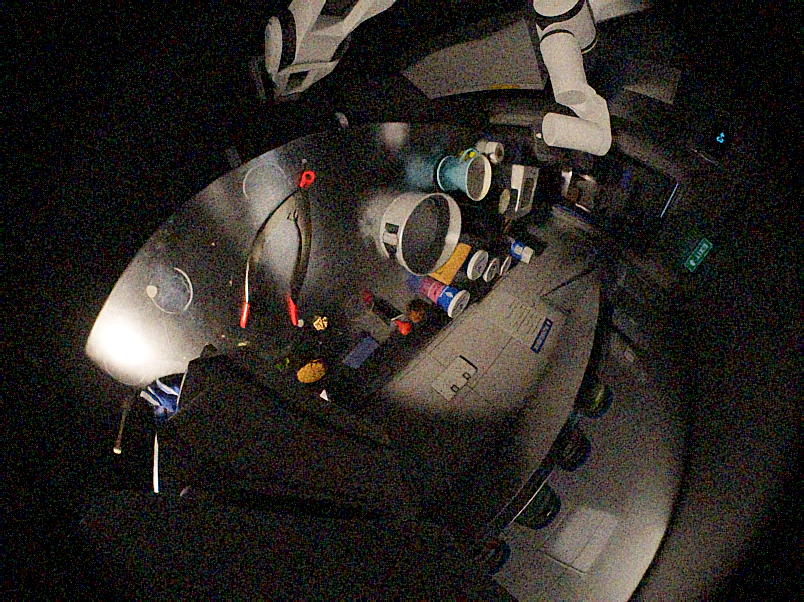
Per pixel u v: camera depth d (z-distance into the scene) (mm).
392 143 200
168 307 89
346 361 460
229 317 184
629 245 898
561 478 327
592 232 1133
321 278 291
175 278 87
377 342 519
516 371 571
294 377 362
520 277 836
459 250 413
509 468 245
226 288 162
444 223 399
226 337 191
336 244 273
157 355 82
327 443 52
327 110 341
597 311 318
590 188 1895
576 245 1039
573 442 226
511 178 393
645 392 371
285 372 101
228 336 194
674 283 545
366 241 313
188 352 134
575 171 1844
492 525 136
